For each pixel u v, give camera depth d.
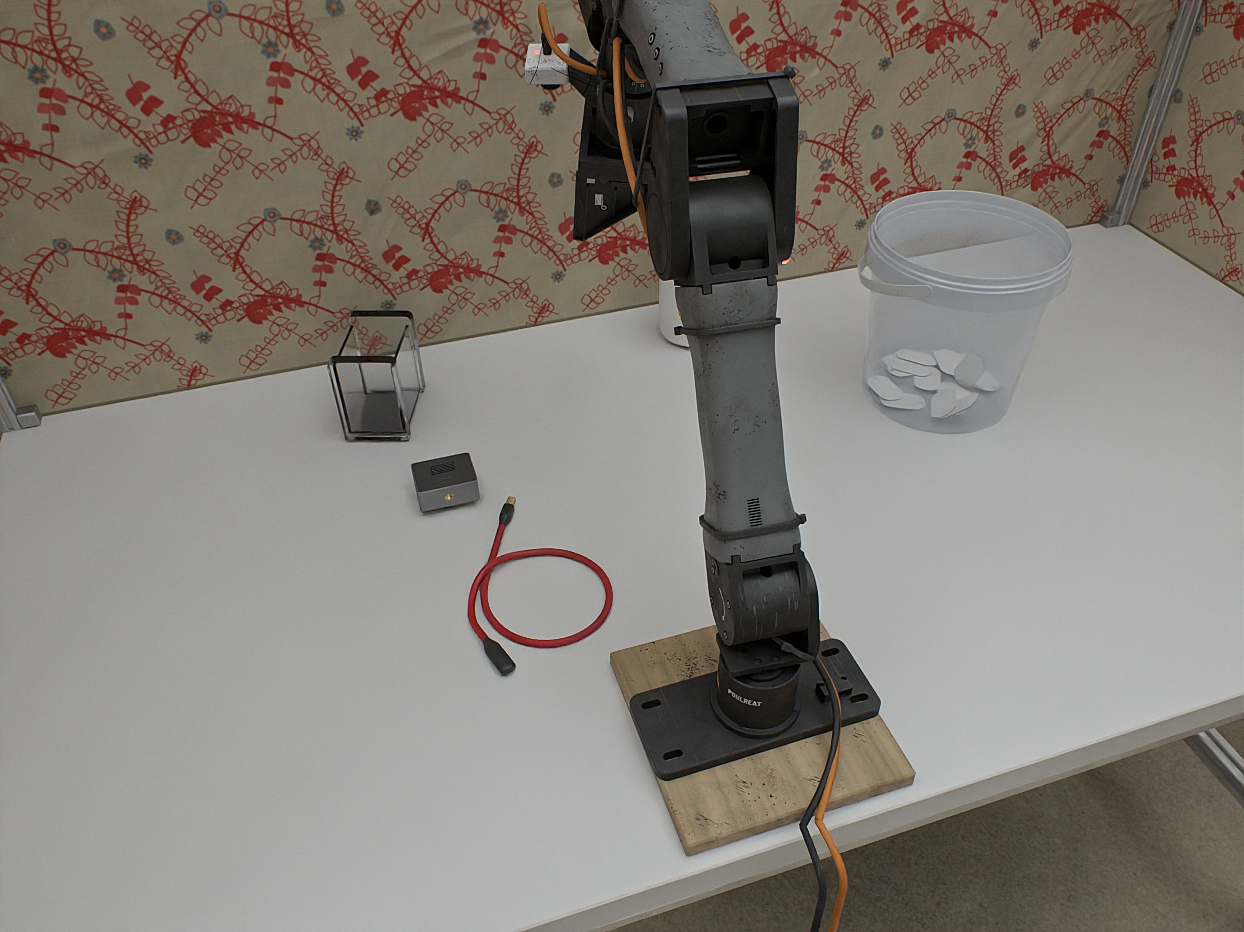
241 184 1.025
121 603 0.893
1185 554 0.922
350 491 1.006
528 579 0.909
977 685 0.810
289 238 1.076
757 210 0.638
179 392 1.144
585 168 0.857
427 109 1.037
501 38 1.017
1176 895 1.494
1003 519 0.961
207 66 0.947
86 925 0.668
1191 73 1.279
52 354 1.072
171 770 0.759
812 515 0.969
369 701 0.806
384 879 0.690
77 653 0.849
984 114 1.261
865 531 0.951
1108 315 1.244
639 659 0.816
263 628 0.868
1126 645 0.840
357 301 1.147
